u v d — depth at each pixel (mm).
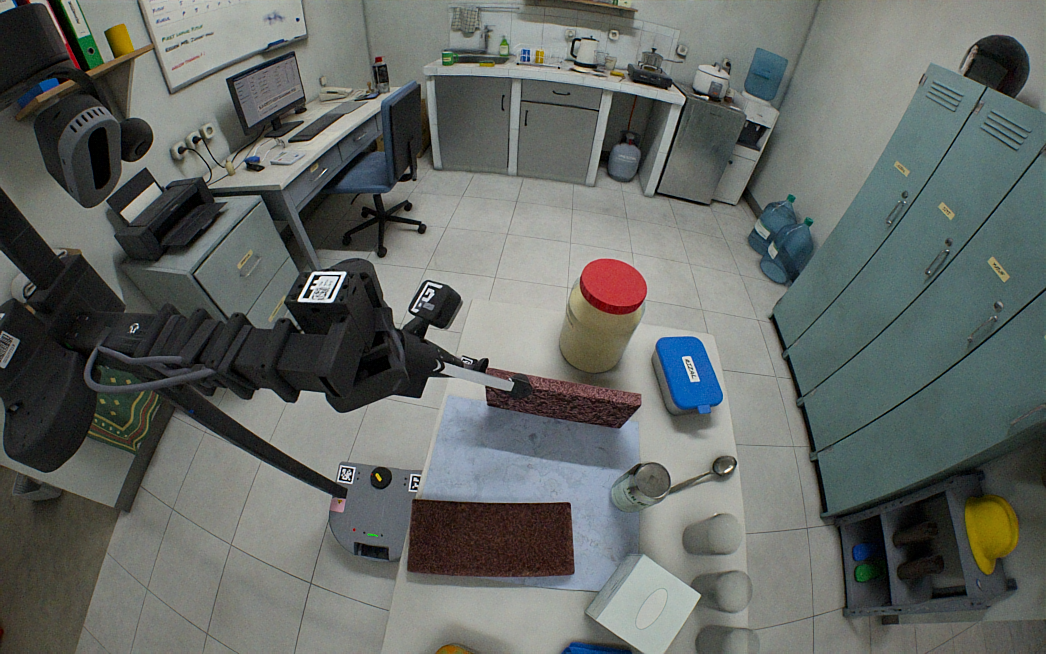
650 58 1837
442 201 2294
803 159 1887
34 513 607
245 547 914
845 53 1250
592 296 540
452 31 2102
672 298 1841
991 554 350
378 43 2184
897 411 812
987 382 459
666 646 326
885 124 1092
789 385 1516
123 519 809
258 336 204
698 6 1682
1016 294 376
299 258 1880
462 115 2183
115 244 794
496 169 2544
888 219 888
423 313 375
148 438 1016
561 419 615
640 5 1782
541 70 1889
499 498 521
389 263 1877
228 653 643
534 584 439
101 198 181
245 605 779
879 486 809
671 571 452
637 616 355
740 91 2111
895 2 739
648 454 580
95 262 713
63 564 553
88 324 184
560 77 1885
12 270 377
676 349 662
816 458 1217
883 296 945
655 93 1858
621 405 520
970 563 387
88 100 114
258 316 1183
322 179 1373
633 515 510
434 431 587
